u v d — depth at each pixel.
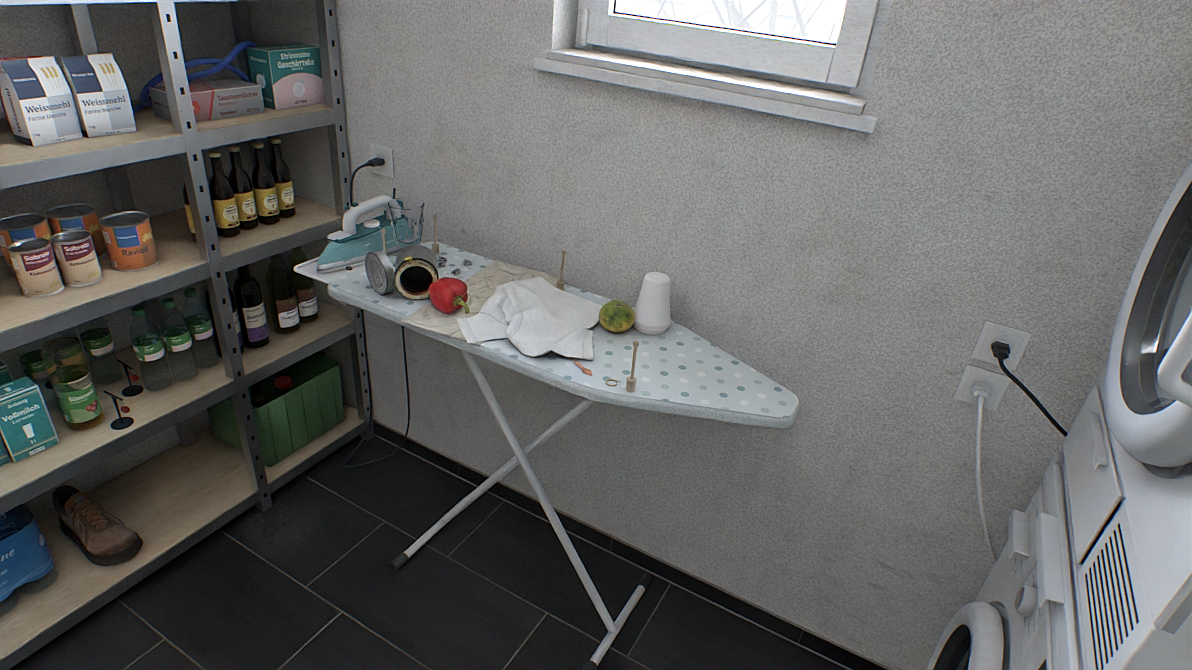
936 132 1.199
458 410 2.175
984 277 1.255
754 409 1.280
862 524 1.600
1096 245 1.145
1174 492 0.734
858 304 1.395
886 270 1.339
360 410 2.365
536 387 1.957
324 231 1.953
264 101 1.778
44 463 1.489
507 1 1.513
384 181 1.930
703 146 1.424
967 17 1.108
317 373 2.340
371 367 2.316
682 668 1.747
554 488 2.095
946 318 1.318
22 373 1.718
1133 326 0.944
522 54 1.548
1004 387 1.306
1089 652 0.807
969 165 1.194
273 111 1.758
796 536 1.710
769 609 1.855
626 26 1.483
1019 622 1.095
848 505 1.598
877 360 1.422
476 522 2.128
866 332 1.410
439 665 1.691
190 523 1.896
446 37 1.631
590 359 1.376
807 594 1.768
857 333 1.420
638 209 1.561
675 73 1.366
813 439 1.574
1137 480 0.841
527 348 1.373
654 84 1.391
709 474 1.769
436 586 1.901
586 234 1.660
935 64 1.158
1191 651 0.670
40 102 1.319
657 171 1.499
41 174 1.281
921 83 1.180
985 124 1.157
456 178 1.793
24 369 1.583
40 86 1.316
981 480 1.412
